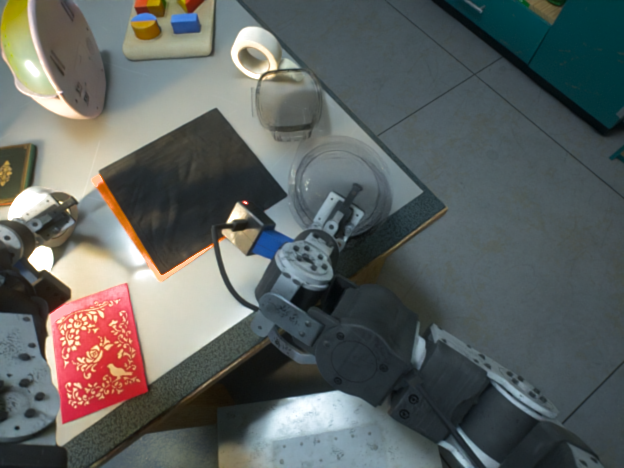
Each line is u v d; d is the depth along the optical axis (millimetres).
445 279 1434
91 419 521
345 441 794
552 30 1550
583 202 1560
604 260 1463
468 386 311
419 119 1726
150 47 766
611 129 1703
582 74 1550
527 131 1700
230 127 711
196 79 759
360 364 313
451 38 1924
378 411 825
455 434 303
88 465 501
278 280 324
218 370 546
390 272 1445
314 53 1885
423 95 1781
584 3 1405
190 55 774
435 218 649
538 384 1291
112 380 539
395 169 676
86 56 689
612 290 1417
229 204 647
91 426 518
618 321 1373
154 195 654
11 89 749
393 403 331
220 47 792
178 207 645
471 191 1581
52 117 722
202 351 556
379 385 313
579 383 1292
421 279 1434
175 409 538
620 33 1366
